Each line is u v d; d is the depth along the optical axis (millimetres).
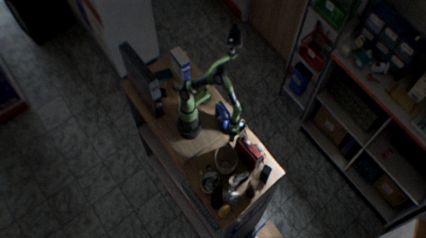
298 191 2652
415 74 2084
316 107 2785
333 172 2771
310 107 2621
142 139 2224
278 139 2836
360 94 2287
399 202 2476
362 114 2329
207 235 2254
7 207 2296
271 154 2764
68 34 3012
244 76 3082
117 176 2500
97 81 2838
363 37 2015
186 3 3388
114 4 2253
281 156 2768
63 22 2998
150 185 2505
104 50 2756
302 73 2848
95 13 2296
